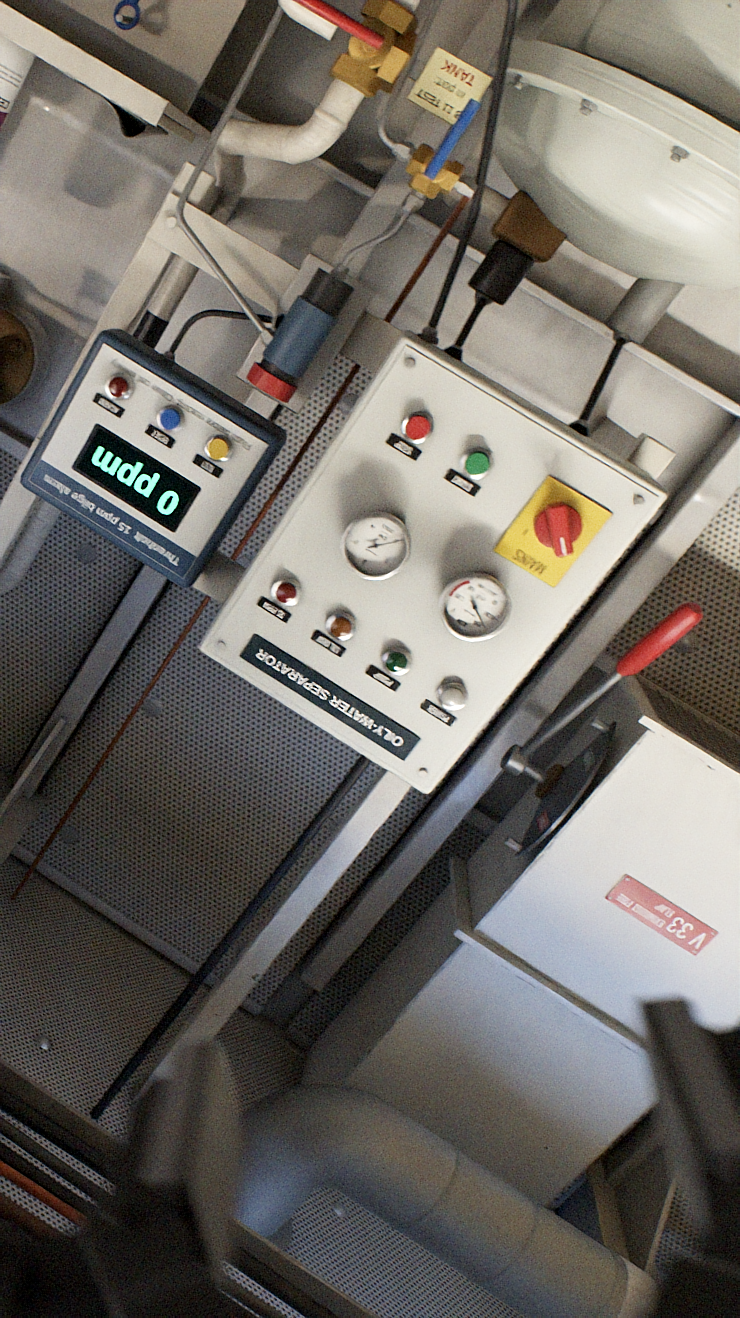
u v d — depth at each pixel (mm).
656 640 1433
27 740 2047
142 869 2057
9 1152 1248
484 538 1218
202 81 1452
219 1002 1638
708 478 1605
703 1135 154
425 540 1235
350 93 1231
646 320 1337
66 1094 1664
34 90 1769
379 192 1616
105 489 1389
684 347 1629
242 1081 1881
